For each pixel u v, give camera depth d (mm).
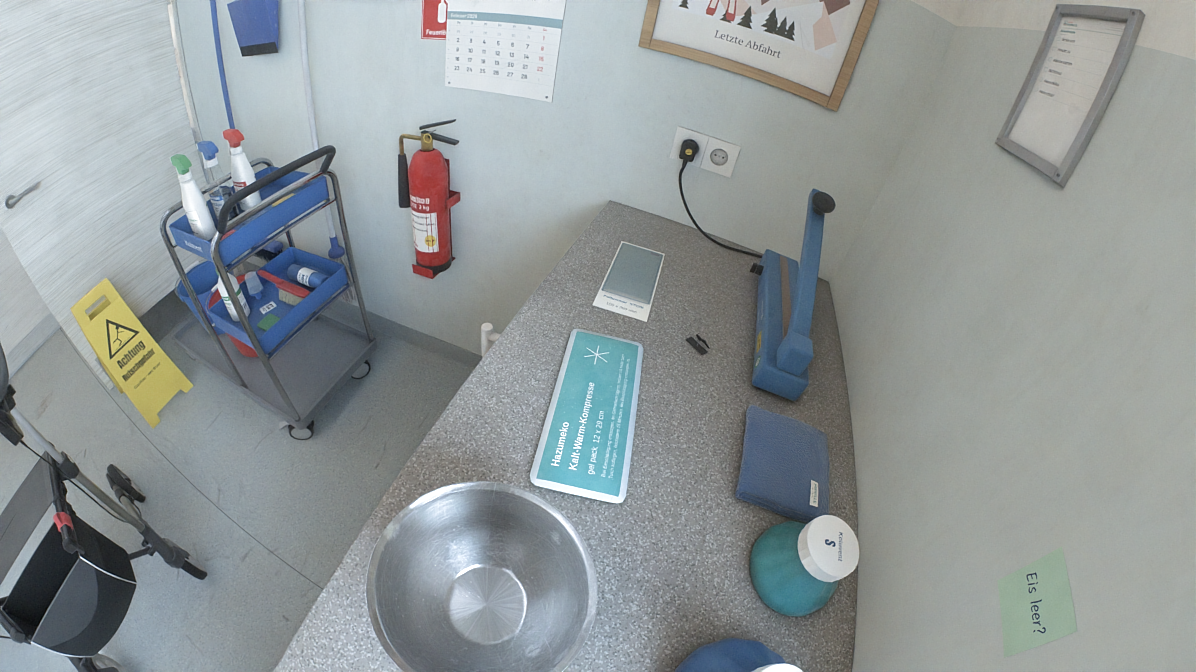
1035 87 278
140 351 1170
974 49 413
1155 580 92
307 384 1401
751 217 951
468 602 394
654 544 472
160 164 1201
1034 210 303
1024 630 190
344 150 1195
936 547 349
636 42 754
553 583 397
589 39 778
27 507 444
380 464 1407
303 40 865
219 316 1105
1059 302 258
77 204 873
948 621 281
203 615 894
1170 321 123
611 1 701
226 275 814
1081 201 226
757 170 867
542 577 407
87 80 673
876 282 715
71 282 956
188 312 1668
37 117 539
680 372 667
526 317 698
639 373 644
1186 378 104
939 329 475
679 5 664
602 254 863
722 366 693
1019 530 244
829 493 551
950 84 501
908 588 363
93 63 658
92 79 692
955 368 419
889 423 541
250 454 1309
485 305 1485
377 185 1261
